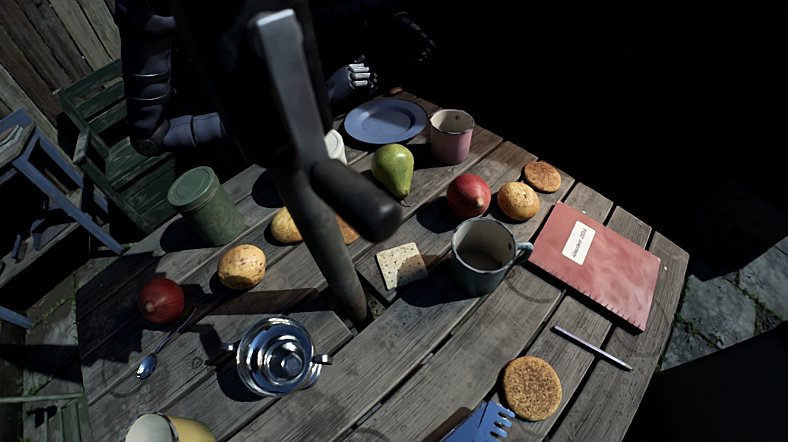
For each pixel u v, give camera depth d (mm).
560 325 353
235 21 99
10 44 709
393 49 2146
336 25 897
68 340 984
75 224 1047
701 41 759
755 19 576
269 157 153
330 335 364
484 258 420
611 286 368
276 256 445
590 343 332
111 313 374
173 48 1260
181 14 90
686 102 931
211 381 319
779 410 344
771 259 1077
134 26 307
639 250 401
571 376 309
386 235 137
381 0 810
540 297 381
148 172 1203
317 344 356
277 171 189
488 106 1837
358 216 130
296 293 403
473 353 341
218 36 98
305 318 379
